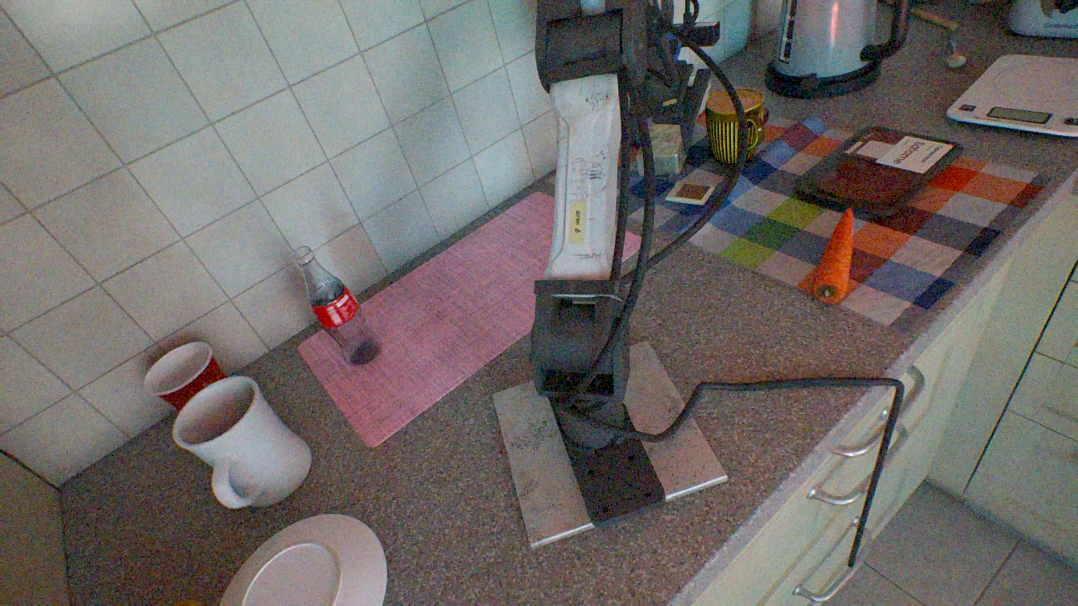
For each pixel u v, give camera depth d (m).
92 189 0.622
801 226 0.744
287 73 0.690
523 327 0.732
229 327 0.776
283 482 0.615
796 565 0.854
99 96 0.593
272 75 0.681
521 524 0.539
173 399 0.651
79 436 0.719
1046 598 1.144
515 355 0.701
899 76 0.953
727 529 0.490
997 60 0.883
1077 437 0.938
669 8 0.710
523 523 0.539
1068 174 0.696
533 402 0.630
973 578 1.198
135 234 0.664
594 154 0.503
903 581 1.225
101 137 0.608
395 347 0.764
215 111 0.661
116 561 0.622
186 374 0.706
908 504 1.333
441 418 0.657
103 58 0.583
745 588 0.755
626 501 0.511
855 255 0.683
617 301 0.513
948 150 0.760
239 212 0.723
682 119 0.845
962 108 0.811
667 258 0.763
